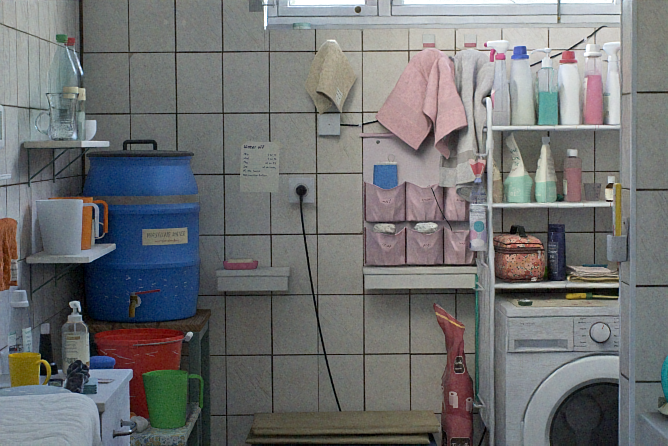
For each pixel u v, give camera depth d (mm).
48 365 3183
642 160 3073
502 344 4516
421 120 4815
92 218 4405
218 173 4897
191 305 4630
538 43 4880
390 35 4874
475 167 4585
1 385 3353
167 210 4519
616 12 4987
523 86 4663
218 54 4873
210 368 4934
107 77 4876
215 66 4876
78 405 2769
